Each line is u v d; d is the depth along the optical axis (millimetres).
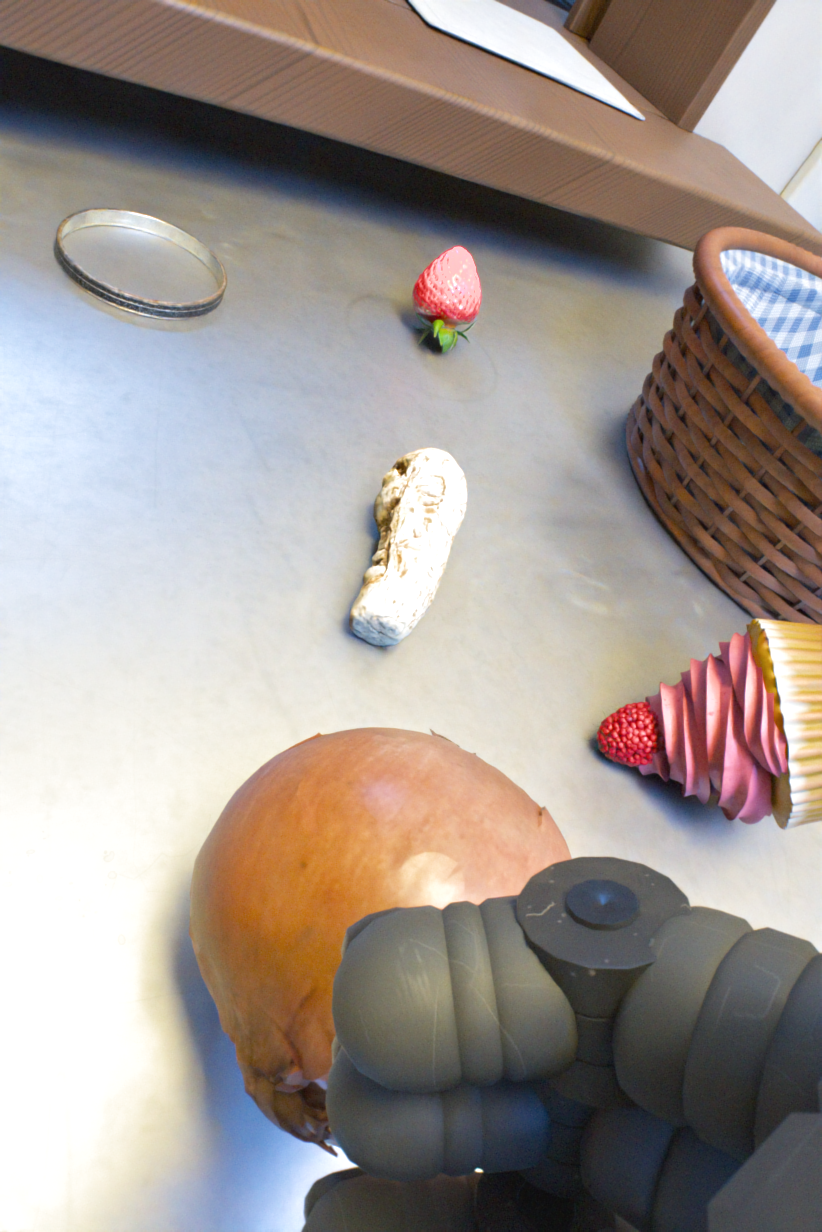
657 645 309
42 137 364
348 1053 64
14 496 228
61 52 322
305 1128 124
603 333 488
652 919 63
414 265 438
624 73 649
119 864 177
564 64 559
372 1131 70
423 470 268
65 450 247
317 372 332
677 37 602
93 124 392
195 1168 147
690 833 254
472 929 65
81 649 206
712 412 331
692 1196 63
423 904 121
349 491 292
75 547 226
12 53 407
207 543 247
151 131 412
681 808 259
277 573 251
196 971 169
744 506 327
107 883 173
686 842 250
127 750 194
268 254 378
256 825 135
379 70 373
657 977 58
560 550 323
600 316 503
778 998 54
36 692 194
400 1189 77
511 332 435
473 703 250
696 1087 54
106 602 218
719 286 323
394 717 234
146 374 286
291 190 434
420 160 416
